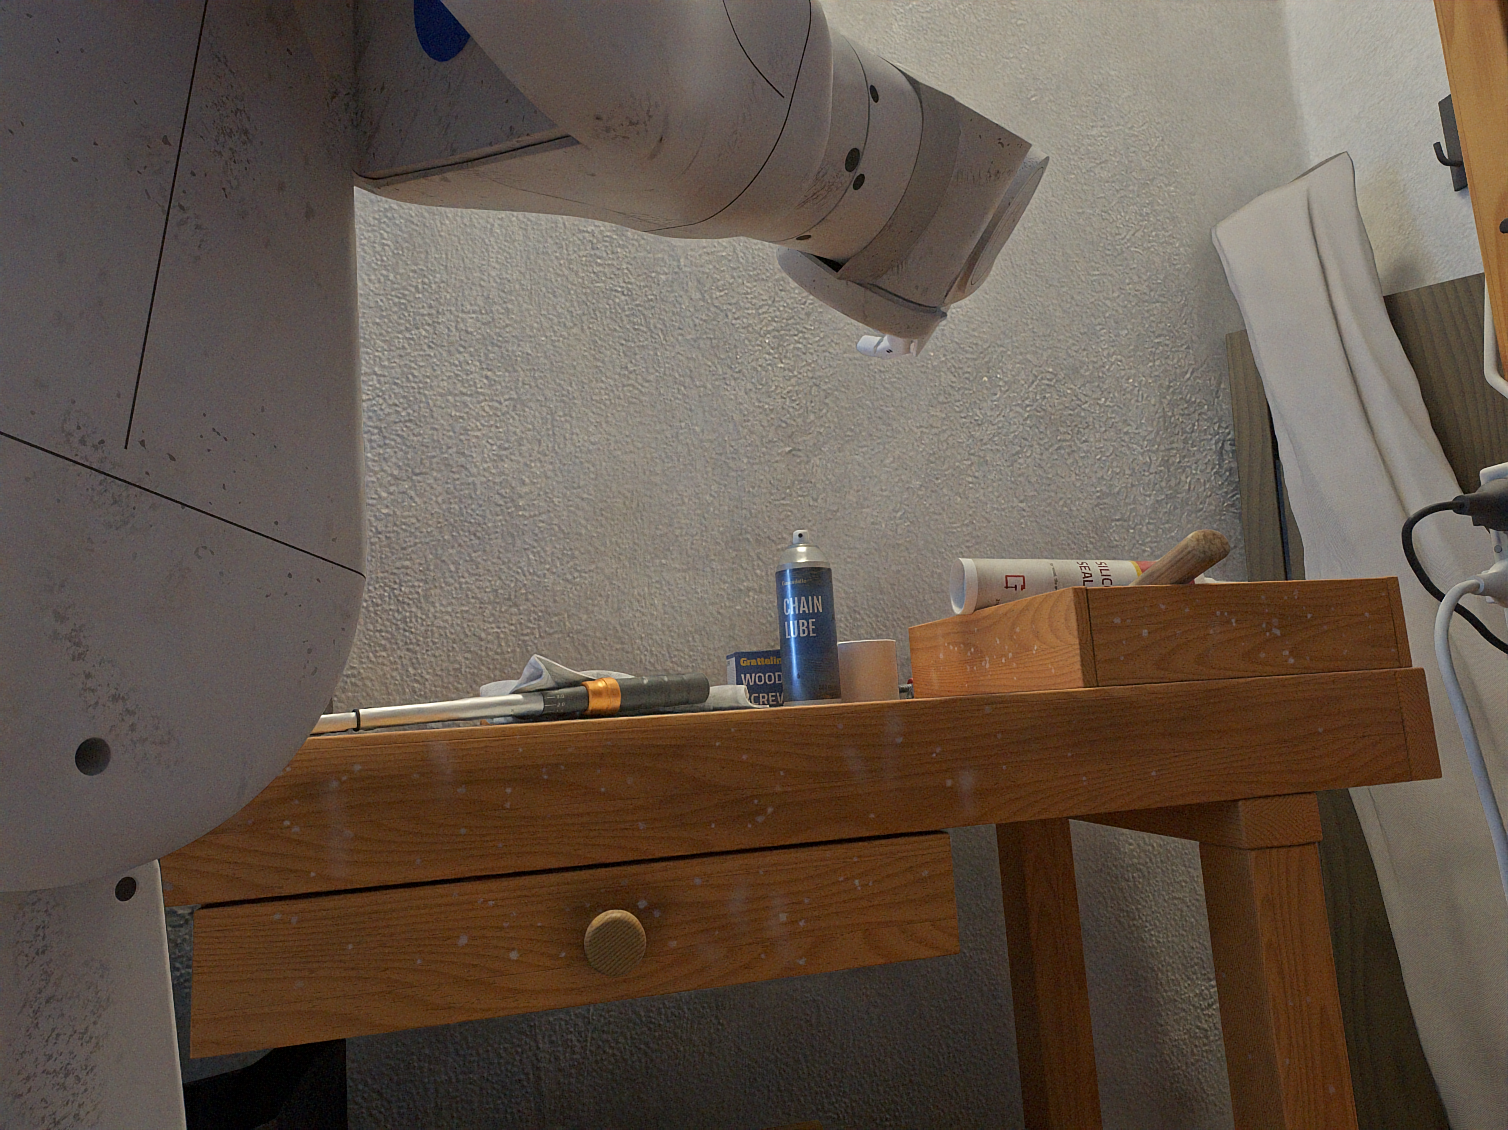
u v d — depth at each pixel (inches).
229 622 8.32
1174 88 55.50
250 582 8.59
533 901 21.50
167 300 8.02
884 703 24.21
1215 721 26.48
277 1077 31.15
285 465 9.16
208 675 8.04
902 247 15.25
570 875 21.78
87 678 7.00
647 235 45.88
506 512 42.13
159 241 8.00
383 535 40.72
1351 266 47.51
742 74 10.37
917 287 16.06
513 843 21.52
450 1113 37.72
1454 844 34.82
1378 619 28.56
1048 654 27.43
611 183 9.89
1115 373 51.11
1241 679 26.92
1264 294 49.03
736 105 10.36
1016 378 49.57
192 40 8.57
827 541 45.60
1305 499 44.74
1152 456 50.80
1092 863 46.23
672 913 22.19
